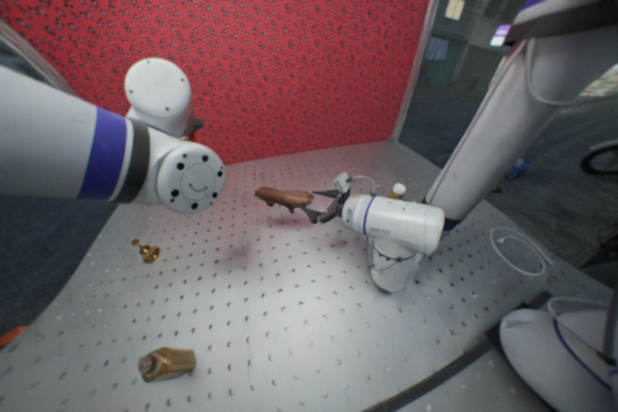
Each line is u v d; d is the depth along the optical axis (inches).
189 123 12.80
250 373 12.30
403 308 15.87
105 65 19.90
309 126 38.29
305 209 18.21
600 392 7.45
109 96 22.74
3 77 2.85
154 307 15.97
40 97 3.14
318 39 27.01
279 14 23.14
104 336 13.06
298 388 11.55
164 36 20.56
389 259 13.30
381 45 29.89
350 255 21.31
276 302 16.91
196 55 23.78
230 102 30.35
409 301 16.33
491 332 12.34
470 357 11.47
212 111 30.45
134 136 5.38
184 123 11.51
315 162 38.46
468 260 19.13
